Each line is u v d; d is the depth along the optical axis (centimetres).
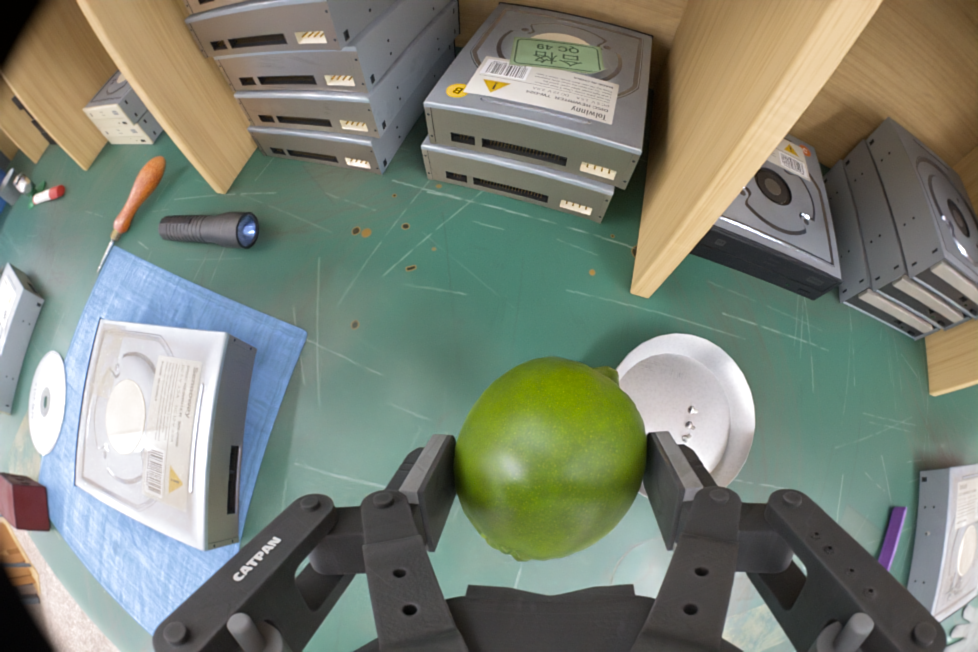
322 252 27.2
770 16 10.3
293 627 5.5
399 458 22.6
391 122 28.0
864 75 23.4
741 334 27.1
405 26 22.8
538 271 27.7
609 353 25.9
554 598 5.7
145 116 28.4
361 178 29.8
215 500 17.6
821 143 33.3
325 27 16.5
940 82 18.2
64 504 16.2
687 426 22.9
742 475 23.3
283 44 17.7
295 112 24.5
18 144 24.4
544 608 5.4
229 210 28.2
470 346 25.5
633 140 22.1
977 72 14.0
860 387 26.2
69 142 24.9
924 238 19.2
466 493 10.6
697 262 29.0
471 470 10.5
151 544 17.5
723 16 16.0
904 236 21.5
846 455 24.0
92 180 29.4
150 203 28.2
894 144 22.3
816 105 29.5
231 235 24.5
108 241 26.3
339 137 26.2
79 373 21.1
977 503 17.9
